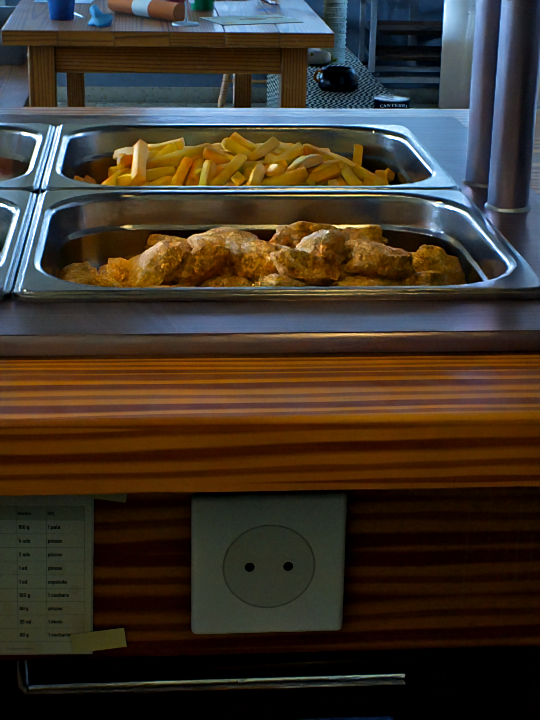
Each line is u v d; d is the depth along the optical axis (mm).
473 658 1300
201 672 931
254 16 3626
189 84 6675
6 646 818
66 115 1435
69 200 1088
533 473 766
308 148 1266
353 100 4221
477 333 841
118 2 3615
